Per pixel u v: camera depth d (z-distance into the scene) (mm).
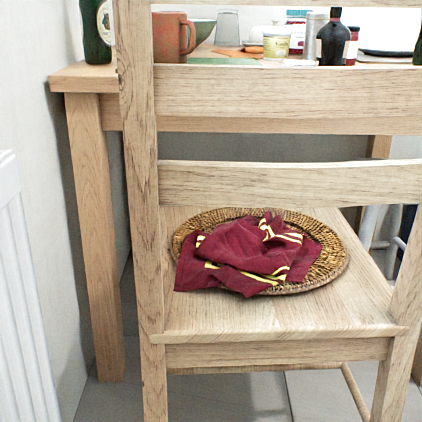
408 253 626
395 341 672
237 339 650
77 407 1083
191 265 764
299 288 717
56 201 914
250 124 892
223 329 648
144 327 633
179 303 701
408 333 668
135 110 474
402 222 1748
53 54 884
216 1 423
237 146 1623
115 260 1048
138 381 1158
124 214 1636
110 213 988
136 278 588
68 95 850
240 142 1617
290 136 1607
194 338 645
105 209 949
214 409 1083
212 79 468
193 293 725
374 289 743
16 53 718
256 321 664
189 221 922
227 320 665
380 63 1041
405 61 1037
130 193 524
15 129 719
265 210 975
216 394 1124
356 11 1436
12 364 494
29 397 533
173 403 1097
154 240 559
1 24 666
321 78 466
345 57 838
